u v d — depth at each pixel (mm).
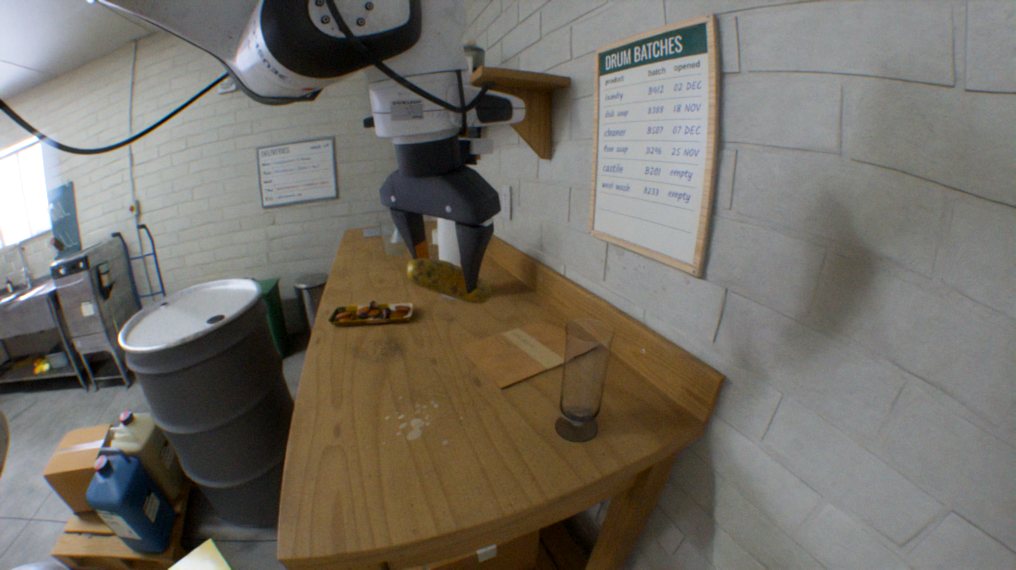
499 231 1286
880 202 212
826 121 252
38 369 907
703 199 442
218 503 869
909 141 156
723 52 354
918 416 165
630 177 586
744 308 416
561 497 381
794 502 319
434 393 571
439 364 656
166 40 1230
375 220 2493
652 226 556
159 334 747
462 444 462
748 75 335
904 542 133
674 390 537
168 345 661
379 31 166
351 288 1036
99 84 998
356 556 290
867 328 244
